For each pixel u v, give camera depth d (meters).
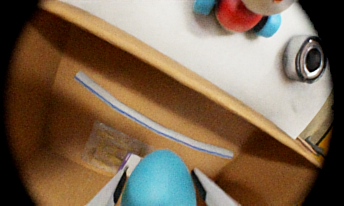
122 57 0.167
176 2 0.149
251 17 0.120
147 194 0.087
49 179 0.179
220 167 0.235
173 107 0.192
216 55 0.171
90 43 0.160
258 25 0.145
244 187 0.193
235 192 0.202
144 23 0.156
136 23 0.156
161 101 0.189
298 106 0.199
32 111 0.154
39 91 0.152
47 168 0.190
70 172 0.207
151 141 0.213
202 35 0.162
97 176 0.227
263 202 0.157
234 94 0.190
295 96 0.193
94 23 0.069
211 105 0.192
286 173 0.151
